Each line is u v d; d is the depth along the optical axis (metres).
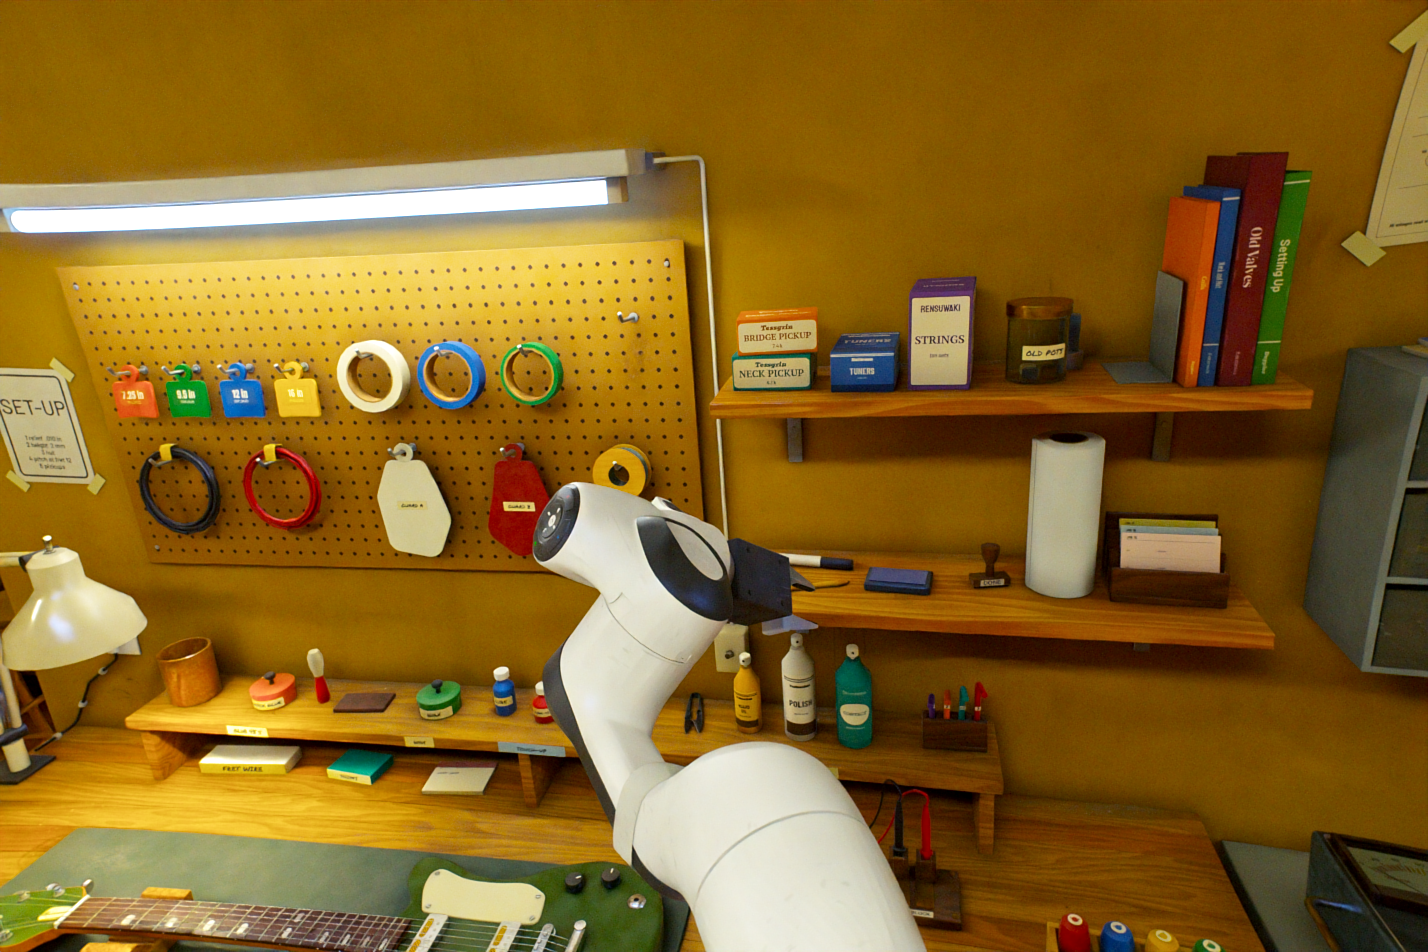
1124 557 1.128
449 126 1.253
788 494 1.323
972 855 1.292
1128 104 1.069
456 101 1.239
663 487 1.341
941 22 1.082
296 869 1.361
